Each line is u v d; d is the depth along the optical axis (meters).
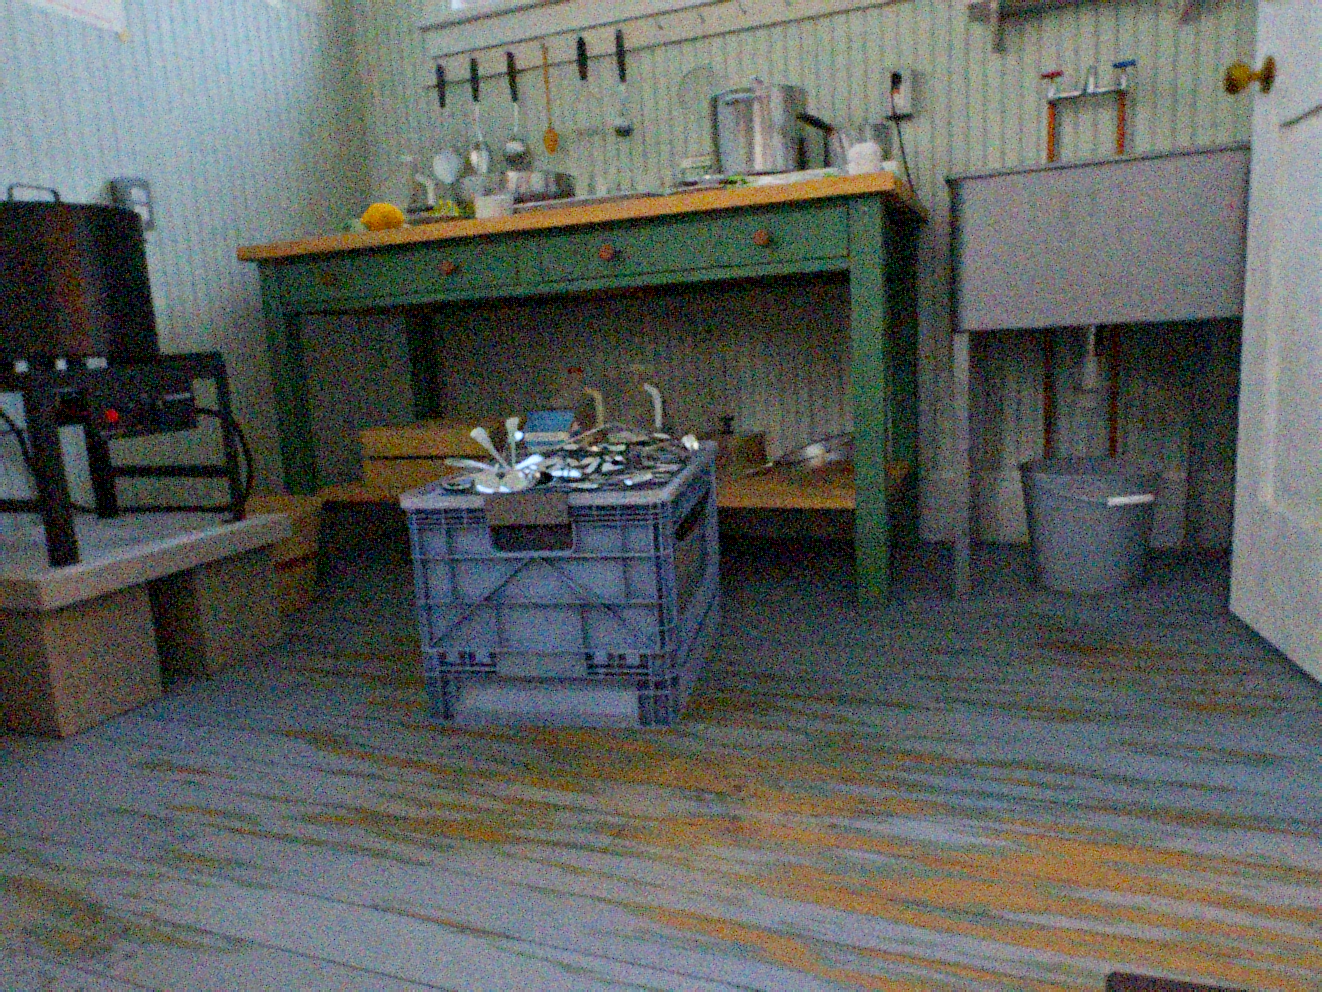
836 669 1.575
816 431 2.540
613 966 0.859
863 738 1.305
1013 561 2.209
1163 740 1.247
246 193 2.467
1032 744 1.257
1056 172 1.723
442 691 1.439
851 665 1.590
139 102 2.166
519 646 1.406
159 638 1.760
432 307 2.846
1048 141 2.190
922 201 2.338
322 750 1.368
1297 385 1.451
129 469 1.895
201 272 2.333
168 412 1.642
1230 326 2.144
